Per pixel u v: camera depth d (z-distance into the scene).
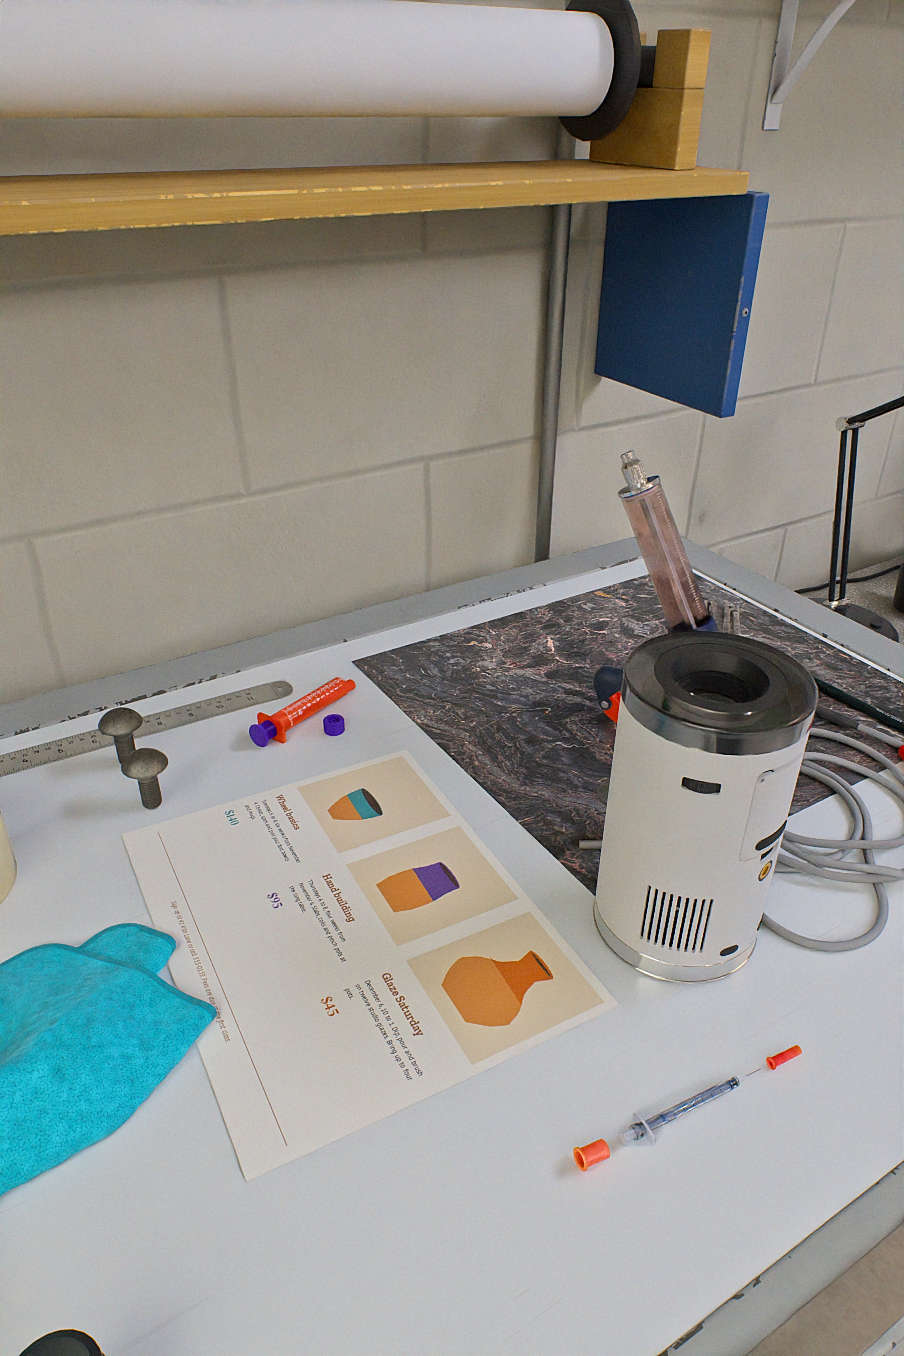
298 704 0.772
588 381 1.102
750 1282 0.422
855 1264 0.423
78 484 0.848
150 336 0.824
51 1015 0.502
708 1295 0.416
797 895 0.623
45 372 0.793
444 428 1.026
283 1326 0.404
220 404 0.884
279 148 0.812
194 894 0.615
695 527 1.316
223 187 0.648
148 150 0.761
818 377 1.313
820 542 1.490
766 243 1.153
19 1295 0.412
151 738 0.761
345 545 1.026
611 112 0.807
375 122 0.845
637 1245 0.434
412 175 0.752
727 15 0.985
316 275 0.878
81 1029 0.492
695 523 1.312
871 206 1.220
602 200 0.771
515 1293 0.416
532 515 1.148
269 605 1.009
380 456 1.000
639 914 0.546
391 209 0.682
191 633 0.974
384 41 0.684
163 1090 0.497
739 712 0.478
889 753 0.757
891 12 1.097
